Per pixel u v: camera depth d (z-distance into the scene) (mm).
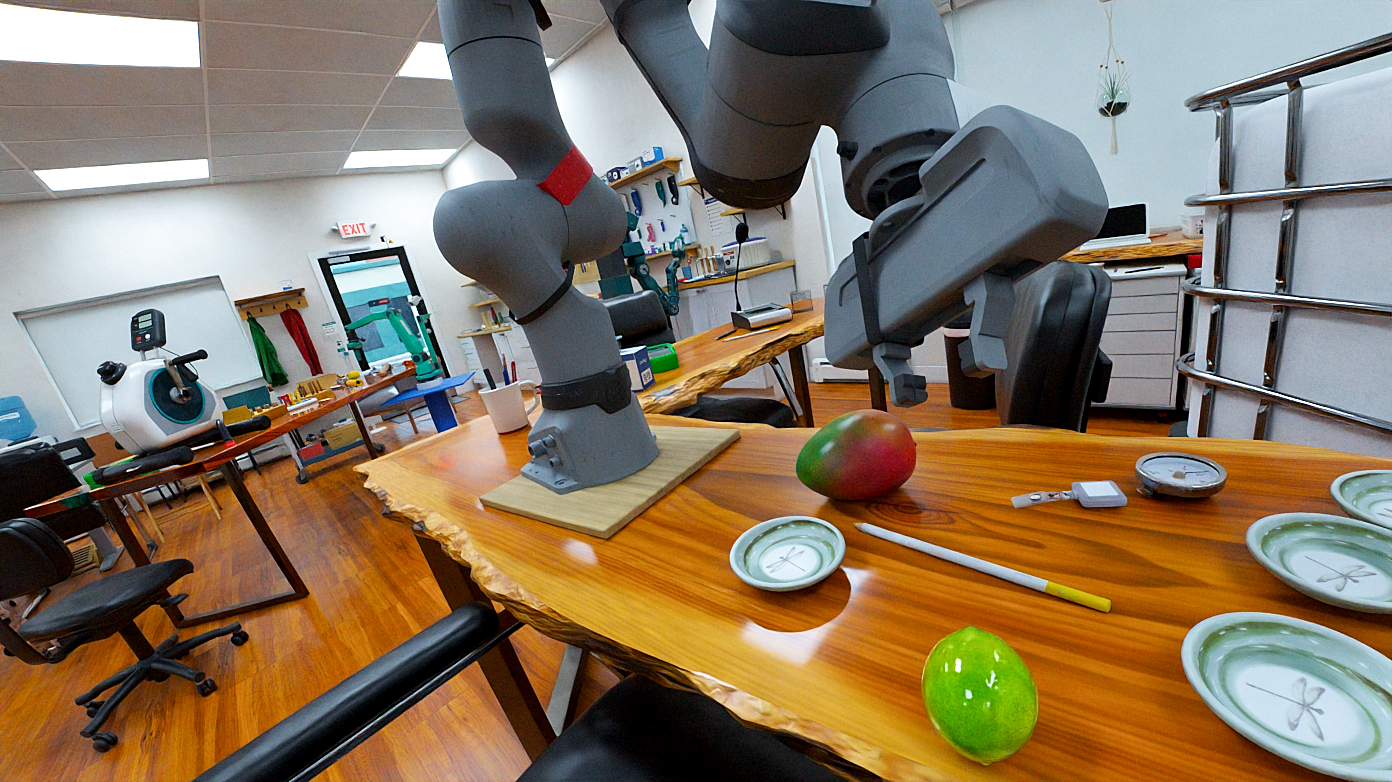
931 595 335
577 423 604
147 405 1596
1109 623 277
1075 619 286
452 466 870
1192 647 225
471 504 676
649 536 495
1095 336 609
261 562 2473
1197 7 1728
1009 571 328
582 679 1287
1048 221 194
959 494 448
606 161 4159
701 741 527
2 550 1082
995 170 220
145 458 1585
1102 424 2035
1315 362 842
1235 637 231
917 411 2633
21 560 1110
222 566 2522
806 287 3362
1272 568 254
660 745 527
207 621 1948
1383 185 653
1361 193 688
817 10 263
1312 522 281
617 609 393
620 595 411
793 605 357
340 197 5377
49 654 1792
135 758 1239
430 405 3265
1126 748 208
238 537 2929
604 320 606
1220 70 1759
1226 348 1033
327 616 1837
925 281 263
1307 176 786
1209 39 1744
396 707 483
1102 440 481
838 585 367
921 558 375
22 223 3506
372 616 1782
